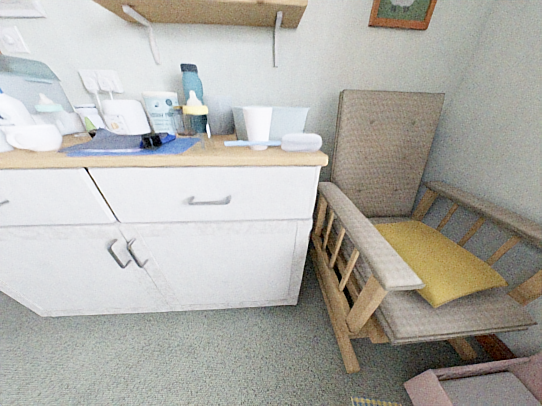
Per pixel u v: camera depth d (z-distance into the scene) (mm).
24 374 624
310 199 497
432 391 508
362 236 472
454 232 849
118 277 637
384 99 713
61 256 559
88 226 495
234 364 670
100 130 536
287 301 809
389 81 798
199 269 640
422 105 731
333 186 756
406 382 607
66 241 525
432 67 776
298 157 425
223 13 572
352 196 860
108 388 602
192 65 624
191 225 516
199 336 751
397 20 668
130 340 731
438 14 676
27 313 811
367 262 422
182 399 585
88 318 802
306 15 659
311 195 510
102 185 431
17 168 405
